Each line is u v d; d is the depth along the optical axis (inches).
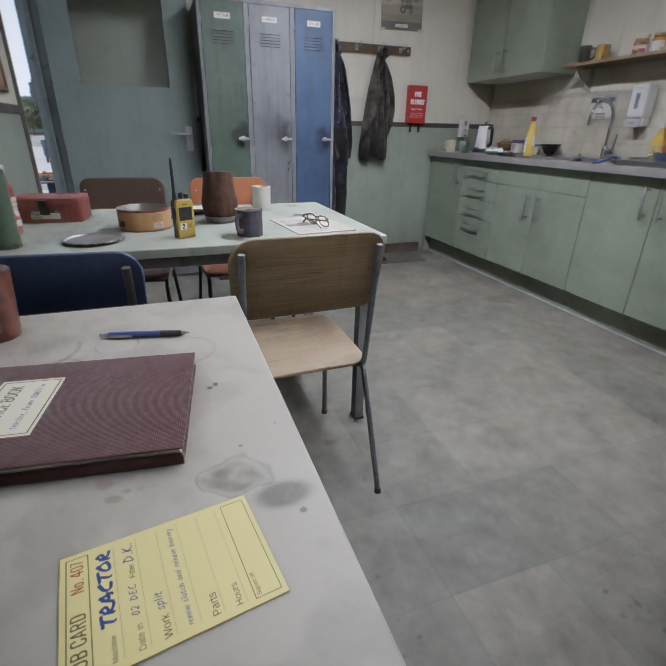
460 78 152.07
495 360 89.19
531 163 114.46
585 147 126.16
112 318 31.16
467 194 142.80
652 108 107.22
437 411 72.45
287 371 47.84
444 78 150.26
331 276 43.74
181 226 53.63
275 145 124.00
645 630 40.79
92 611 12.18
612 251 97.90
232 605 12.39
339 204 150.37
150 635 11.62
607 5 115.64
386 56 138.28
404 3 137.13
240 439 19.18
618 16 113.30
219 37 110.01
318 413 71.40
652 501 55.28
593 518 52.66
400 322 106.32
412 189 162.05
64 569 13.32
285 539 14.52
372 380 81.19
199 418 20.53
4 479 16.31
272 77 117.25
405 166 157.75
